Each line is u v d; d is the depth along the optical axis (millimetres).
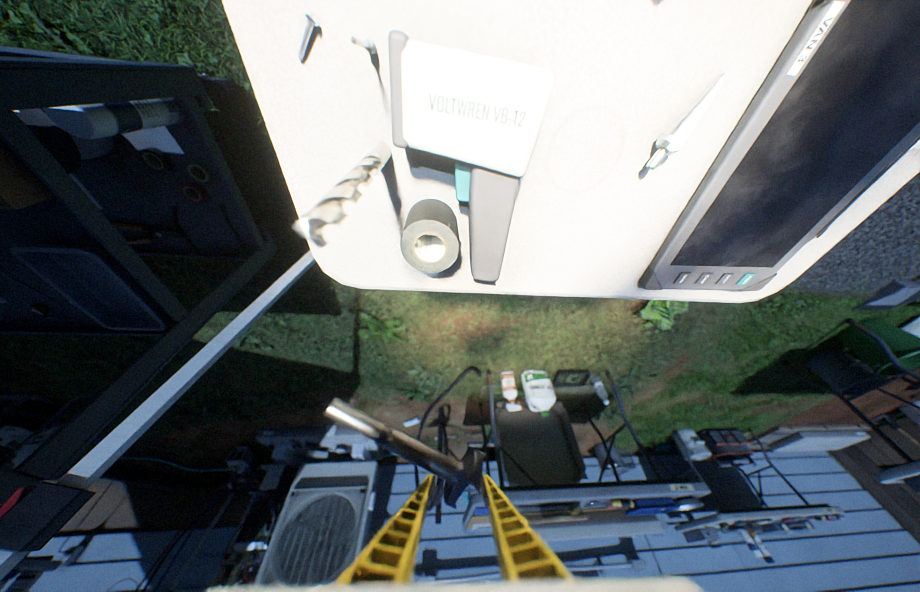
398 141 170
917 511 2663
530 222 260
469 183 204
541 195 243
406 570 83
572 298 1340
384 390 1782
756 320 1521
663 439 2743
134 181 684
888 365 1592
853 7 163
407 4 159
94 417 430
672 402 2235
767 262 297
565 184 237
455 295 1279
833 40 173
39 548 322
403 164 218
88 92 411
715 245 277
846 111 201
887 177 252
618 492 1202
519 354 1636
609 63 183
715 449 2571
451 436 2656
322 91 184
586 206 253
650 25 172
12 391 1575
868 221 1136
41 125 513
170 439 2107
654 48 179
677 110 204
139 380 493
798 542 2549
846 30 170
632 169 232
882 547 2591
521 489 1210
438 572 2154
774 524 2342
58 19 622
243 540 1955
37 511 316
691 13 169
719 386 2074
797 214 258
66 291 484
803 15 173
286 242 1037
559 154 220
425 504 130
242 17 159
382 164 183
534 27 169
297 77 178
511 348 1590
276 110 189
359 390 1794
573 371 1762
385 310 1312
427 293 1259
